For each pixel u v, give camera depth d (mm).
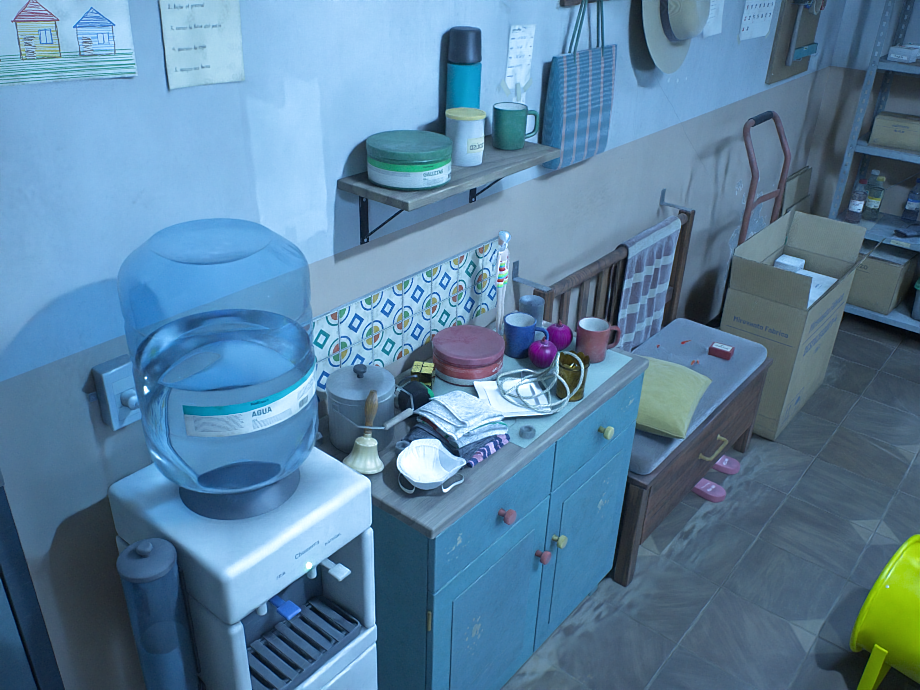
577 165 2396
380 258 1848
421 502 1555
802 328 2916
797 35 3286
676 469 2455
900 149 3635
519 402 1857
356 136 1664
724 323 3104
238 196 1484
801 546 2649
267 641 1471
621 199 2693
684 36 2362
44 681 1505
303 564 1304
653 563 2560
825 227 3321
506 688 2140
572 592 2192
